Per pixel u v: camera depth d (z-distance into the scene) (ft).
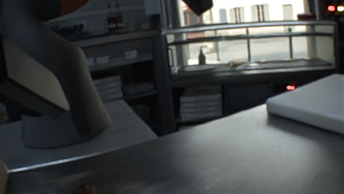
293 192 0.821
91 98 1.899
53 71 1.675
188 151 1.265
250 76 5.656
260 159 1.092
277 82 5.662
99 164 1.218
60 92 0.332
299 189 0.829
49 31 1.805
